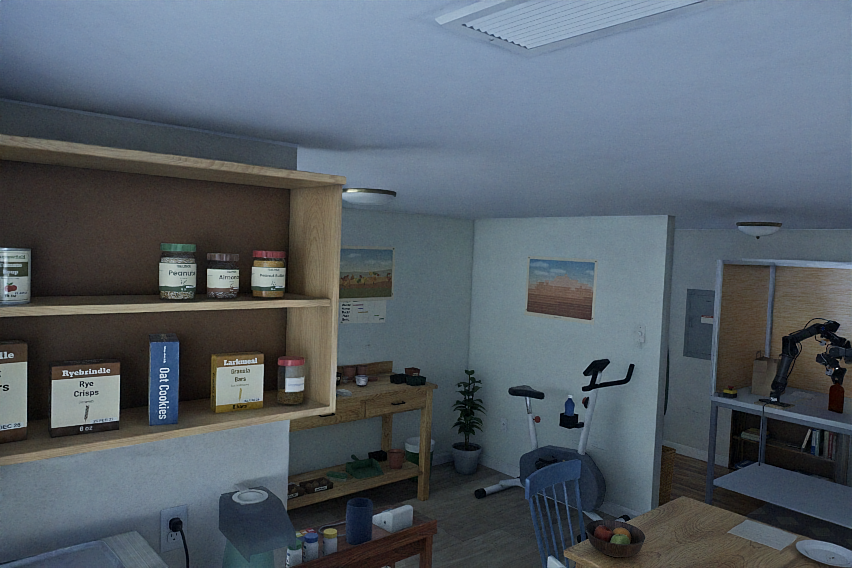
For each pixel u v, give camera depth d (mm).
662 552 2356
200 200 1656
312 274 1732
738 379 4844
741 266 4757
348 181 2833
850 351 3996
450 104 1265
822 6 715
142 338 1583
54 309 1248
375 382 4616
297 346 1796
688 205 3396
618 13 743
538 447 5033
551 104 1232
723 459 5698
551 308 4926
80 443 1291
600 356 4598
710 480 4577
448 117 1389
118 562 1365
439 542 3997
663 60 932
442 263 5352
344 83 1134
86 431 1355
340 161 2177
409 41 891
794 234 5263
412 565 3693
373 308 4910
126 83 1196
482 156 1937
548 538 4113
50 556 1386
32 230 1415
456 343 5519
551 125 1432
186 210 1634
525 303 5127
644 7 728
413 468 4691
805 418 4081
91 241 1494
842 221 4163
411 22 816
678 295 6028
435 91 1166
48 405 1359
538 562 3788
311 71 1064
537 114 1325
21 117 1395
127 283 1552
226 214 1704
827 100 1122
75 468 1510
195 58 1014
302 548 2258
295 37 893
